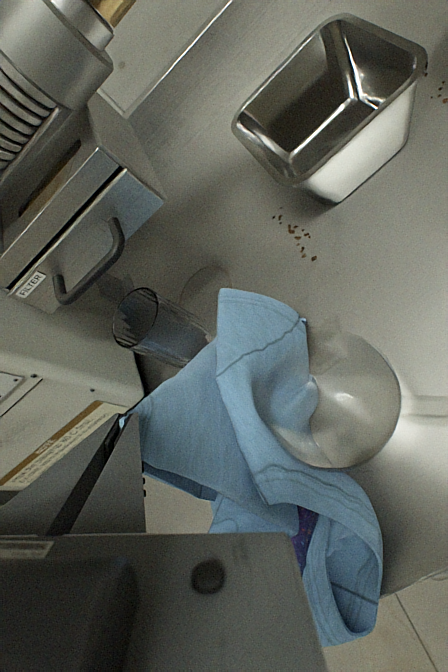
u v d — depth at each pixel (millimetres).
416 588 918
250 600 69
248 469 268
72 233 306
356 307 377
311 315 402
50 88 267
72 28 249
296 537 329
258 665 58
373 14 486
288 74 427
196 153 605
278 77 426
